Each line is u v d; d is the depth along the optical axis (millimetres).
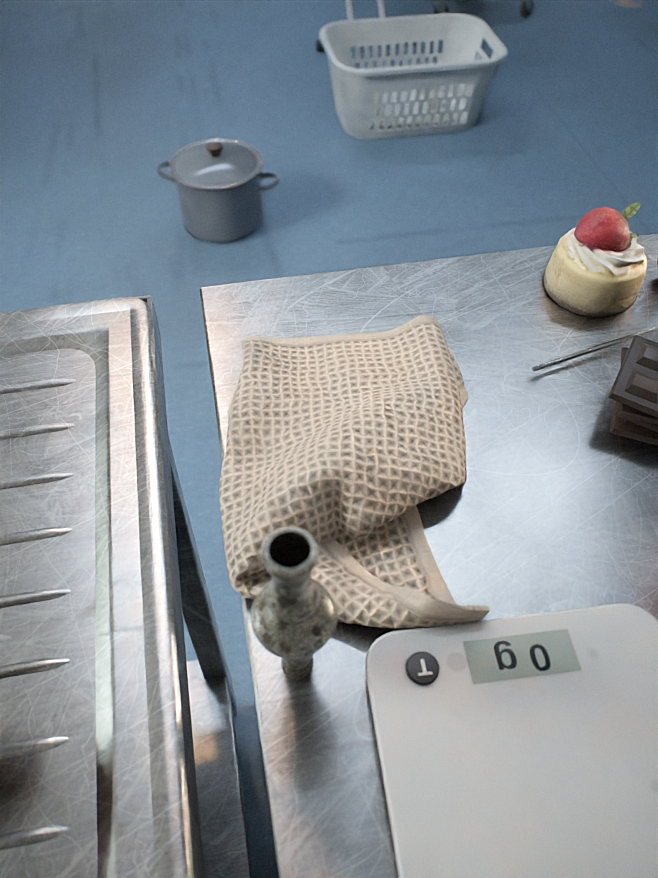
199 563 885
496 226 2194
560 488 492
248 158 2046
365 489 441
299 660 373
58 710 403
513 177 2364
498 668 395
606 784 358
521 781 359
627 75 2835
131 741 387
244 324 591
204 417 1710
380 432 469
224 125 2556
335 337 577
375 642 404
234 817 996
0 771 382
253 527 434
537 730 374
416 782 358
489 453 510
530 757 366
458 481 467
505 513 479
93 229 2168
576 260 584
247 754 1239
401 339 566
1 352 576
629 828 345
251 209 2085
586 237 574
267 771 378
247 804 1189
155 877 347
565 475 499
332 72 2482
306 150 2455
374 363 546
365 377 533
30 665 416
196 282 2017
